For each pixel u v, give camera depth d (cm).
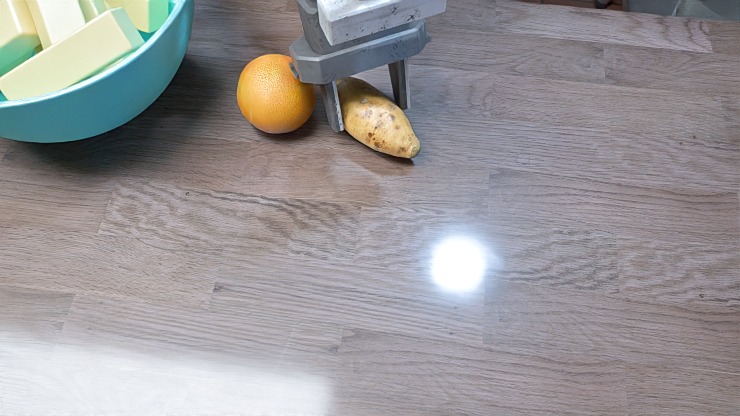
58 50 48.5
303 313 53.3
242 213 57.9
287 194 58.8
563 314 53.4
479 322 53.0
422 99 64.2
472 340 52.3
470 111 63.5
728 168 60.4
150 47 50.6
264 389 50.3
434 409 49.6
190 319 53.0
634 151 61.3
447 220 57.6
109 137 61.8
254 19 69.3
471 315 53.3
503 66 66.3
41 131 51.5
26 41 54.4
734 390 50.5
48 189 59.0
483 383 50.6
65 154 60.8
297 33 68.4
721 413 49.6
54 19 51.9
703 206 58.5
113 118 54.0
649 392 50.4
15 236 56.6
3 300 53.7
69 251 56.0
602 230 57.2
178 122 62.7
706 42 68.1
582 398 50.1
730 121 63.1
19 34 52.7
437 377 50.8
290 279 54.8
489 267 55.4
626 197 58.9
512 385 50.6
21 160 60.5
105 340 52.1
